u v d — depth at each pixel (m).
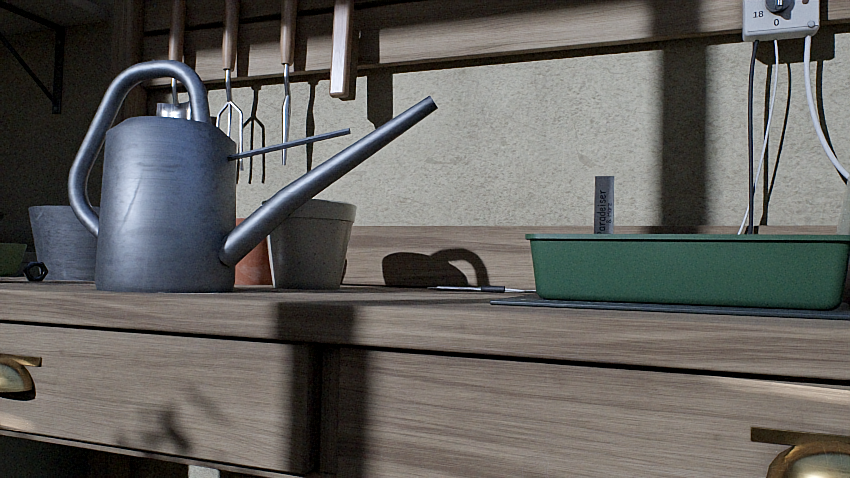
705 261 0.494
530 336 0.412
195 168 0.597
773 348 0.363
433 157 0.974
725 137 0.834
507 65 0.941
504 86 0.941
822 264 0.467
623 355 0.391
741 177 0.825
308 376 0.483
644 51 0.875
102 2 1.225
